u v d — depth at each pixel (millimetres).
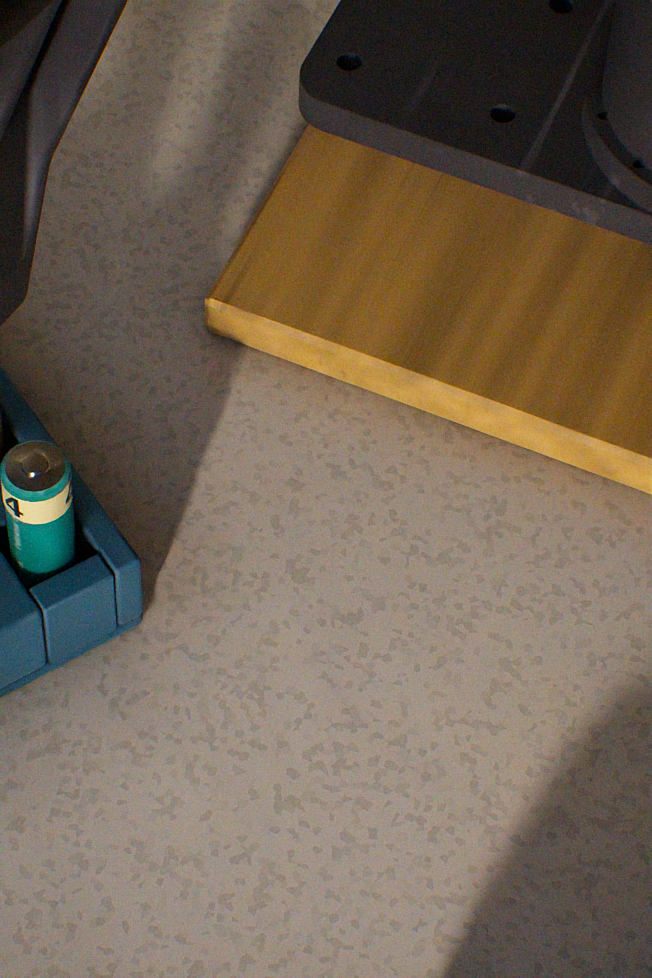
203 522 593
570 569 588
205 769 558
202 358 619
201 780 556
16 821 550
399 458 604
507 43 647
